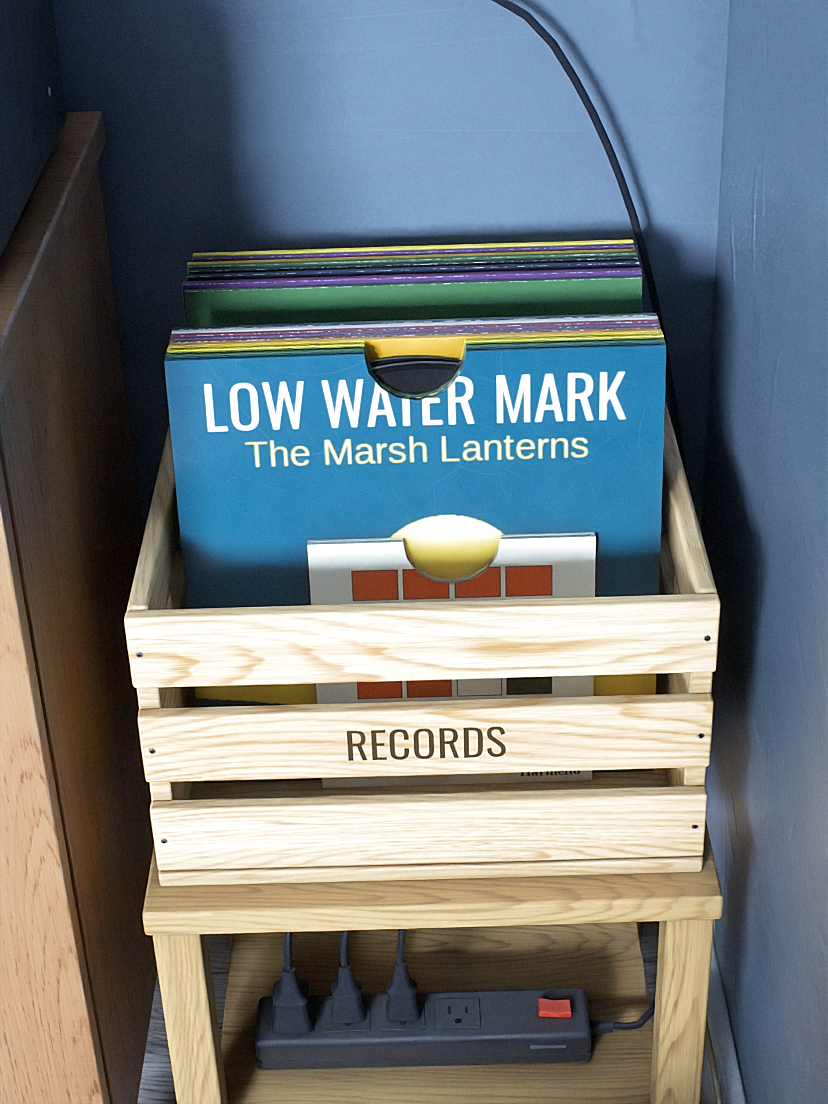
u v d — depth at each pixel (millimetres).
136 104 1315
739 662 1327
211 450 1190
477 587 1225
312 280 1263
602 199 1354
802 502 1084
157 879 1235
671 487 1232
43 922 1154
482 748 1169
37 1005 1191
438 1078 1368
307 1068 1374
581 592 1227
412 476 1198
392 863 1218
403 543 1217
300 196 1352
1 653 1047
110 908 1282
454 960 1473
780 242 1126
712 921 1219
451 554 1223
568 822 1201
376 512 1209
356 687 1258
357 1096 1356
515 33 1290
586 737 1165
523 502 1206
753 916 1294
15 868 1131
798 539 1099
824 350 1011
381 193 1351
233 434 1185
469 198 1353
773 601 1186
